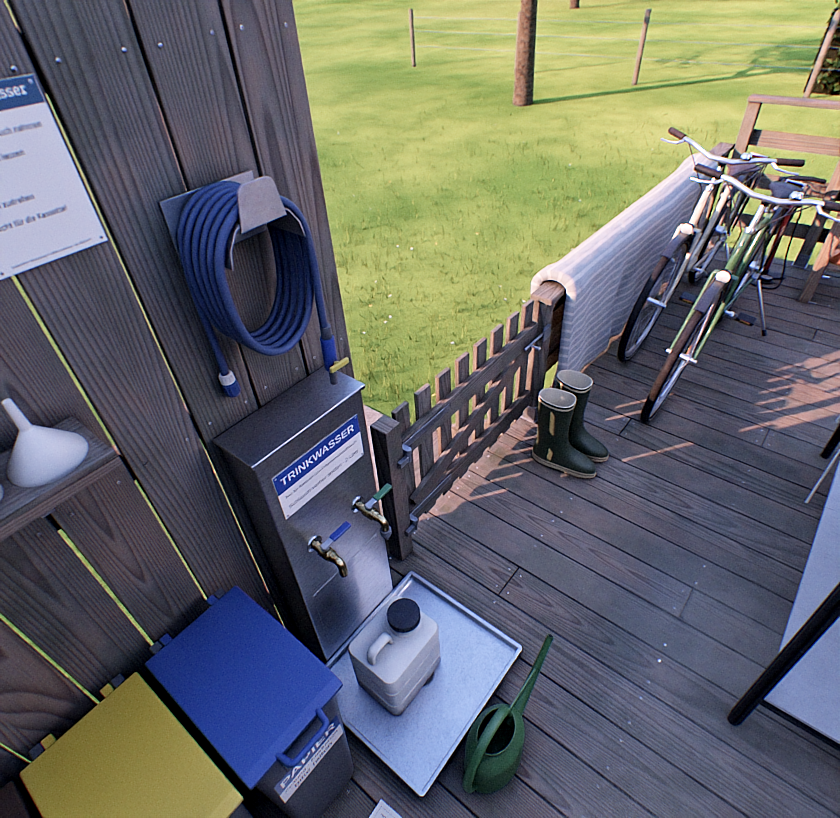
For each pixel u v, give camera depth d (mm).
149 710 1159
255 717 1140
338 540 1569
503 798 1529
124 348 1000
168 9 846
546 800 1524
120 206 900
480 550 2154
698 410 2712
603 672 1777
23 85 742
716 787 1526
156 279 996
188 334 1092
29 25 726
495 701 1725
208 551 1376
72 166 822
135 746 1104
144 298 992
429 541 2198
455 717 1684
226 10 912
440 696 1733
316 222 1238
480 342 2037
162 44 858
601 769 1572
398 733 1657
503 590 2018
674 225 3114
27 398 902
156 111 888
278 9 980
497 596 2001
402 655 1593
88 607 1157
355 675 1730
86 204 857
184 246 966
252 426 1263
